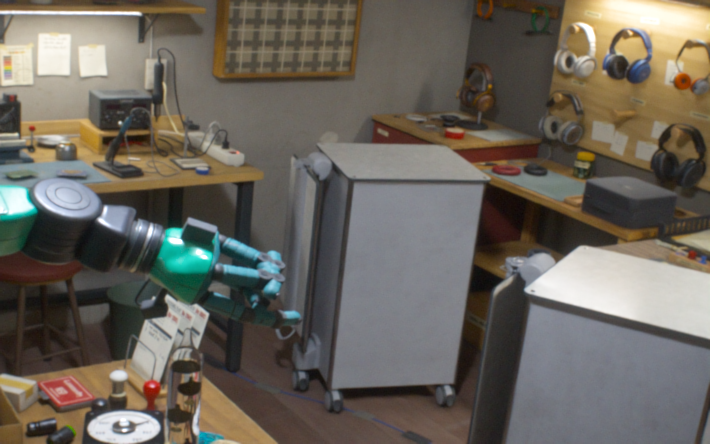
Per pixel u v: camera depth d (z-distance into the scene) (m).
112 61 3.799
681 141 3.696
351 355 3.547
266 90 4.165
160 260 1.118
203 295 1.134
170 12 3.585
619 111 3.820
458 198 3.439
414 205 3.408
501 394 2.864
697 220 3.469
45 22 3.629
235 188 4.245
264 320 1.150
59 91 3.737
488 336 2.636
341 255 3.415
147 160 3.556
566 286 2.560
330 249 3.561
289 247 3.589
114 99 3.551
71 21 3.674
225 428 1.811
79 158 3.509
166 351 1.889
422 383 3.657
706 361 2.366
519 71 4.361
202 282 1.115
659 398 2.438
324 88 4.300
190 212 4.176
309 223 3.405
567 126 4.012
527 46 4.307
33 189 1.088
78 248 1.116
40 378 1.923
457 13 4.516
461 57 4.608
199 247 1.126
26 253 1.104
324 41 4.154
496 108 4.499
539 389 2.570
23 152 3.470
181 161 3.528
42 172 3.314
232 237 4.317
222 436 1.707
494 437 2.912
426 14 4.435
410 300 3.528
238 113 4.135
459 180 3.395
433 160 3.597
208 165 3.521
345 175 3.337
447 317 3.588
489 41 4.488
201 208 4.195
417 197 3.401
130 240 1.113
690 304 2.516
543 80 4.255
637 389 2.457
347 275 3.437
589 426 2.536
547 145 4.277
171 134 3.914
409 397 3.746
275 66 4.081
